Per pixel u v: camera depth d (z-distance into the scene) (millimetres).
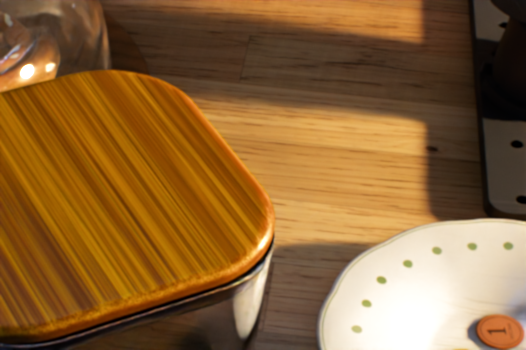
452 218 532
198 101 574
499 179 537
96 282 315
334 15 626
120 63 568
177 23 613
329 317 464
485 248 496
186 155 349
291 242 517
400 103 582
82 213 331
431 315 482
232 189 341
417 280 485
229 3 627
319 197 536
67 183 338
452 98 587
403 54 607
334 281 477
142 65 569
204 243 326
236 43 605
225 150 351
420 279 485
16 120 354
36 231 325
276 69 593
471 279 490
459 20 629
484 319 485
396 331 469
